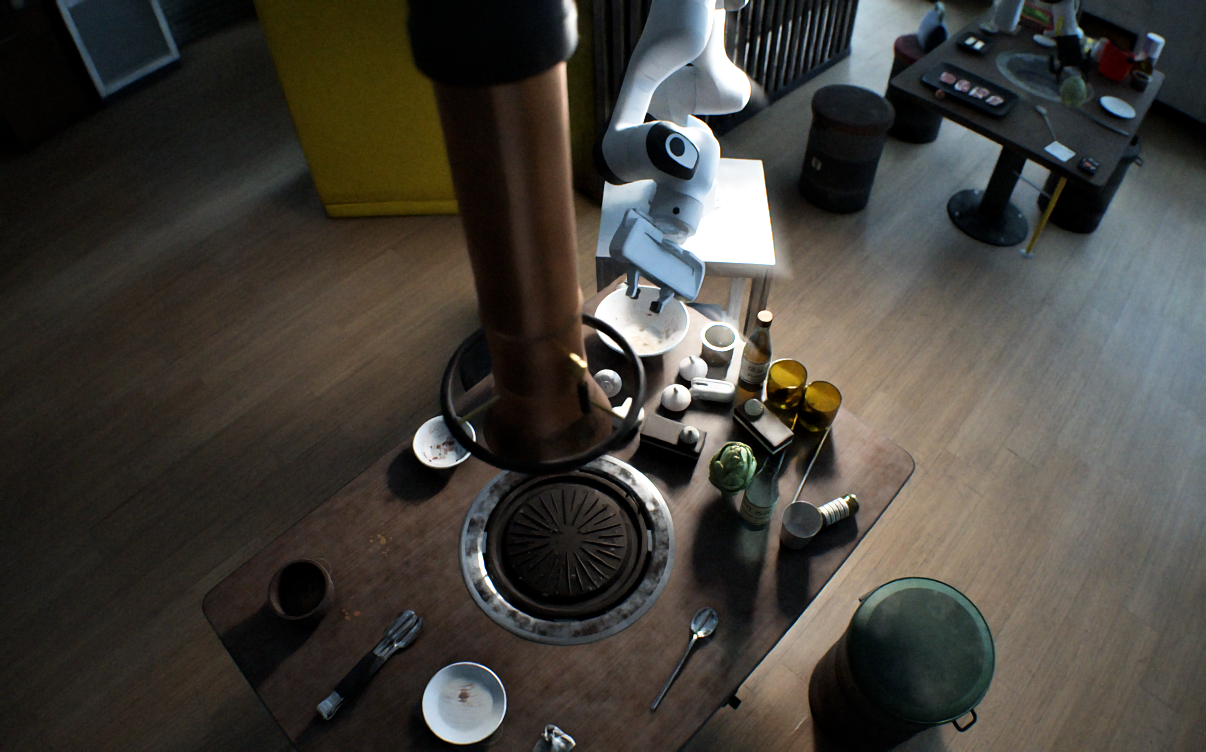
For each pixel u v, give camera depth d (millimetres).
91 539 2099
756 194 1850
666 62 1189
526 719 1109
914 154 3214
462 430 890
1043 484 2110
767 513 1247
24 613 1926
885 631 1429
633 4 2385
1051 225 2890
